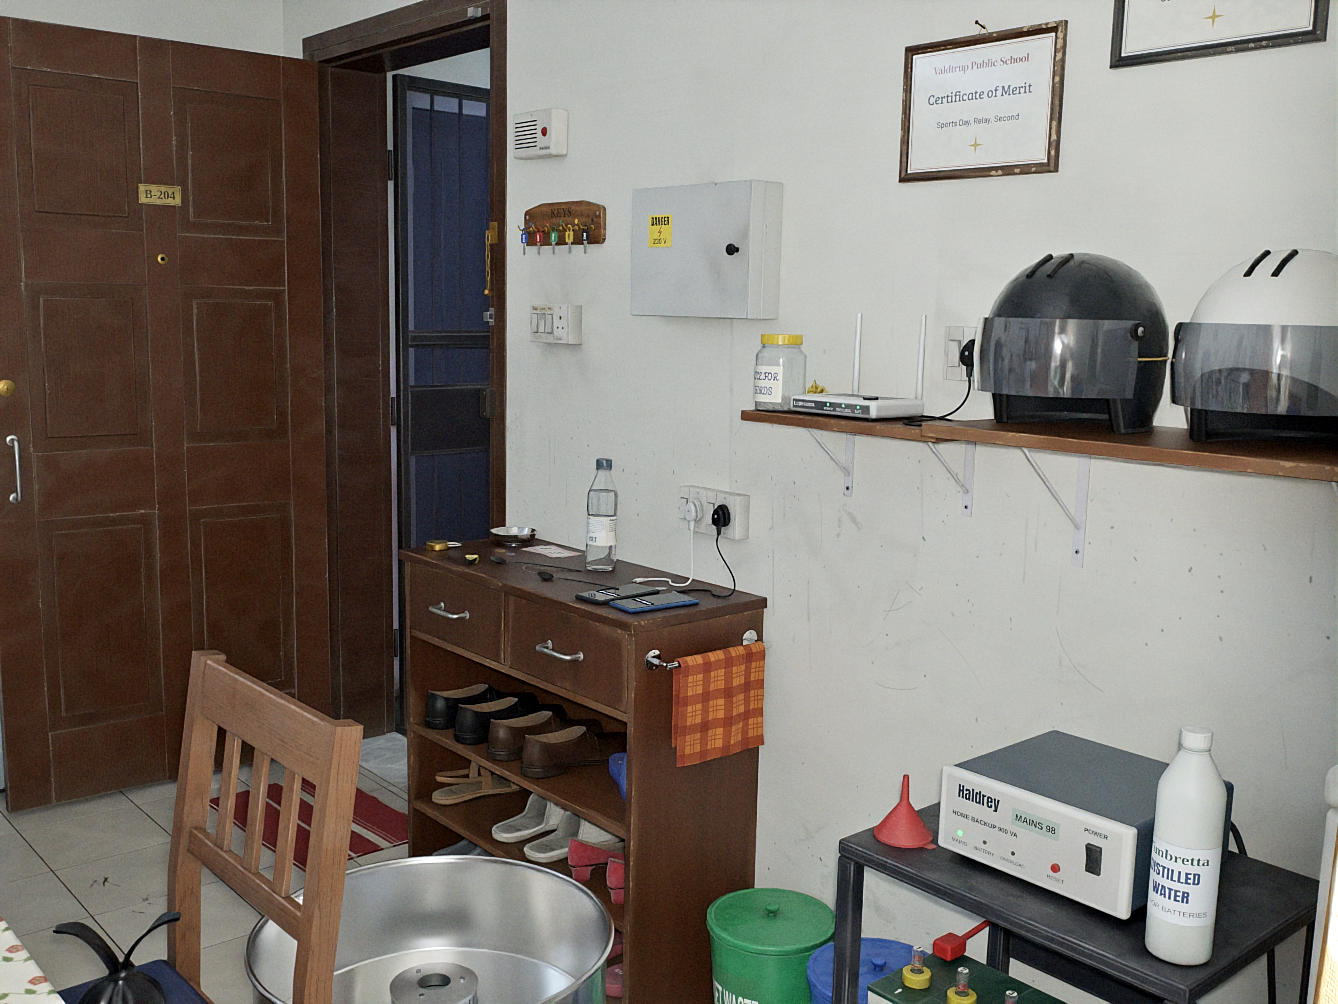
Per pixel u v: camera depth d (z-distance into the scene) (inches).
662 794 94.36
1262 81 67.42
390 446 159.53
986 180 80.68
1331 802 51.91
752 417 87.03
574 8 110.30
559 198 114.23
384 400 158.15
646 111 104.42
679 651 93.57
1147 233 72.95
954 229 82.81
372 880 81.18
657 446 107.01
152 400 138.82
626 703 91.94
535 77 115.36
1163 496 73.59
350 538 157.17
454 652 118.35
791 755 98.21
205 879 122.60
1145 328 65.44
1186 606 73.11
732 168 97.55
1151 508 74.21
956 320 83.31
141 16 141.56
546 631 98.71
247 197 142.40
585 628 94.86
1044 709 80.82
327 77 147.93
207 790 72.88
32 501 132.63
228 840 69.48
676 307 98.66
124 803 140.42
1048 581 79.80
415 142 155.31
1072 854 63.27
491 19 119.74
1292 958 70.25
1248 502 69.91
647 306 101.24
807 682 96.26
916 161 84.24
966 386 83.16
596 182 110.09
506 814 114.73
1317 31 64.60
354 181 151.36
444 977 74.35
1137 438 65.37
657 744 93.36
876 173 87.20
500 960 82.28
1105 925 61.89
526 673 101.76
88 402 134.86
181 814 72.29
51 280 130.96
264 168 143.15
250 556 148.18
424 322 159.43
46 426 132.72
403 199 154.50
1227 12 68.19
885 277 87.39
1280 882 67.05
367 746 159.58
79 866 124.76
